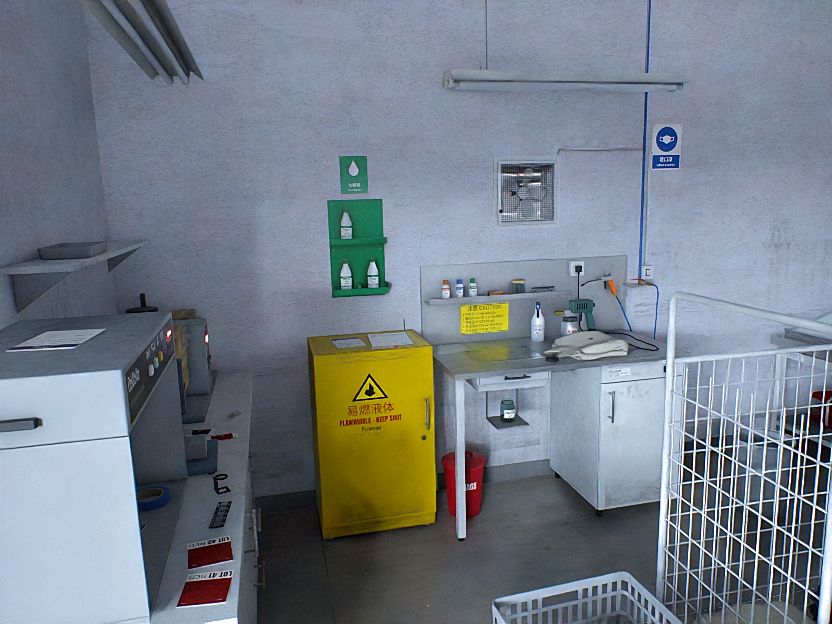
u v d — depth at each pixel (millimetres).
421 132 3431
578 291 3731
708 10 3706
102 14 1764
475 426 3800
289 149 3285
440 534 3293
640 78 3061
